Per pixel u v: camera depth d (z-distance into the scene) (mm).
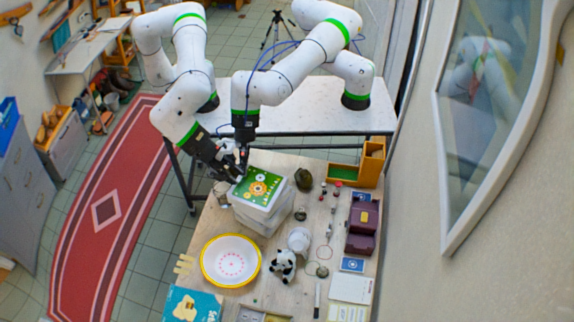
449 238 562
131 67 3032
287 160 1578
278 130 1679
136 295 1836
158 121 1047
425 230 804
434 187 800
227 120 1720
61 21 2024
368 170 1399
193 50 1087
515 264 326
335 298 1168
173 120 1043
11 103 1480
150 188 2350
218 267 1238
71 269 1866
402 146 1333
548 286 199
